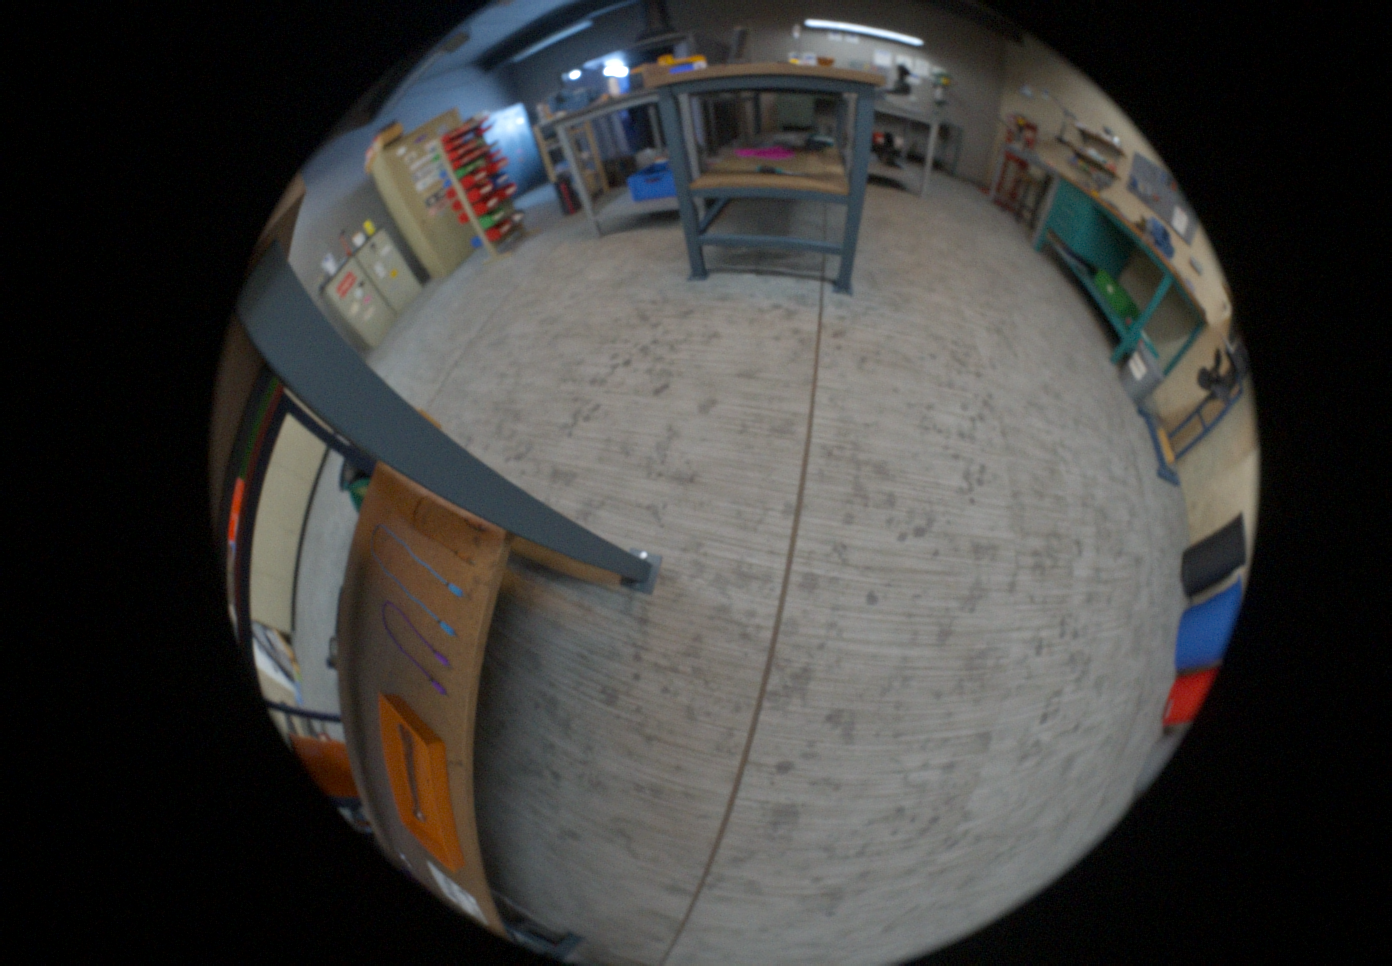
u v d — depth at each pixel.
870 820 0.405
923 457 0.822
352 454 0.468
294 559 0.701
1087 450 0.764
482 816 0.358
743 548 0.760
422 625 0.290
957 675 0.559
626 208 1.454
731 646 0.661
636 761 0.534
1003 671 0.533
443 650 0.276
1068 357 0.978
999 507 0.732
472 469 0.239
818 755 0.522
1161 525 0.530
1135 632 0.403
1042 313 1.125
